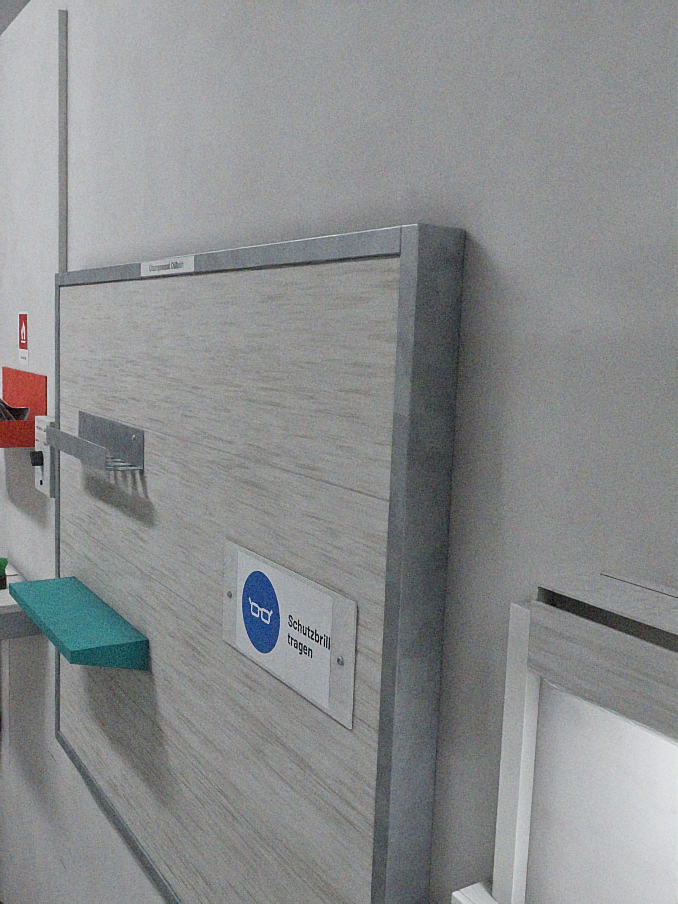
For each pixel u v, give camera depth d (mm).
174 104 1365
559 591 576
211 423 1170
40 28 1984
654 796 657
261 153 1135
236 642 1121
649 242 644
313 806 979
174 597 1299
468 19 798
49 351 2014
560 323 718
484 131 786
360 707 893
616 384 673
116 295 1468
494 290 782
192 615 1246
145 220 1484
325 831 959
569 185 706
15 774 2455
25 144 2130
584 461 702
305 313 957
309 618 966
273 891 1067
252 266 1049
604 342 681
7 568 2347
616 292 670
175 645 1303
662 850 652
